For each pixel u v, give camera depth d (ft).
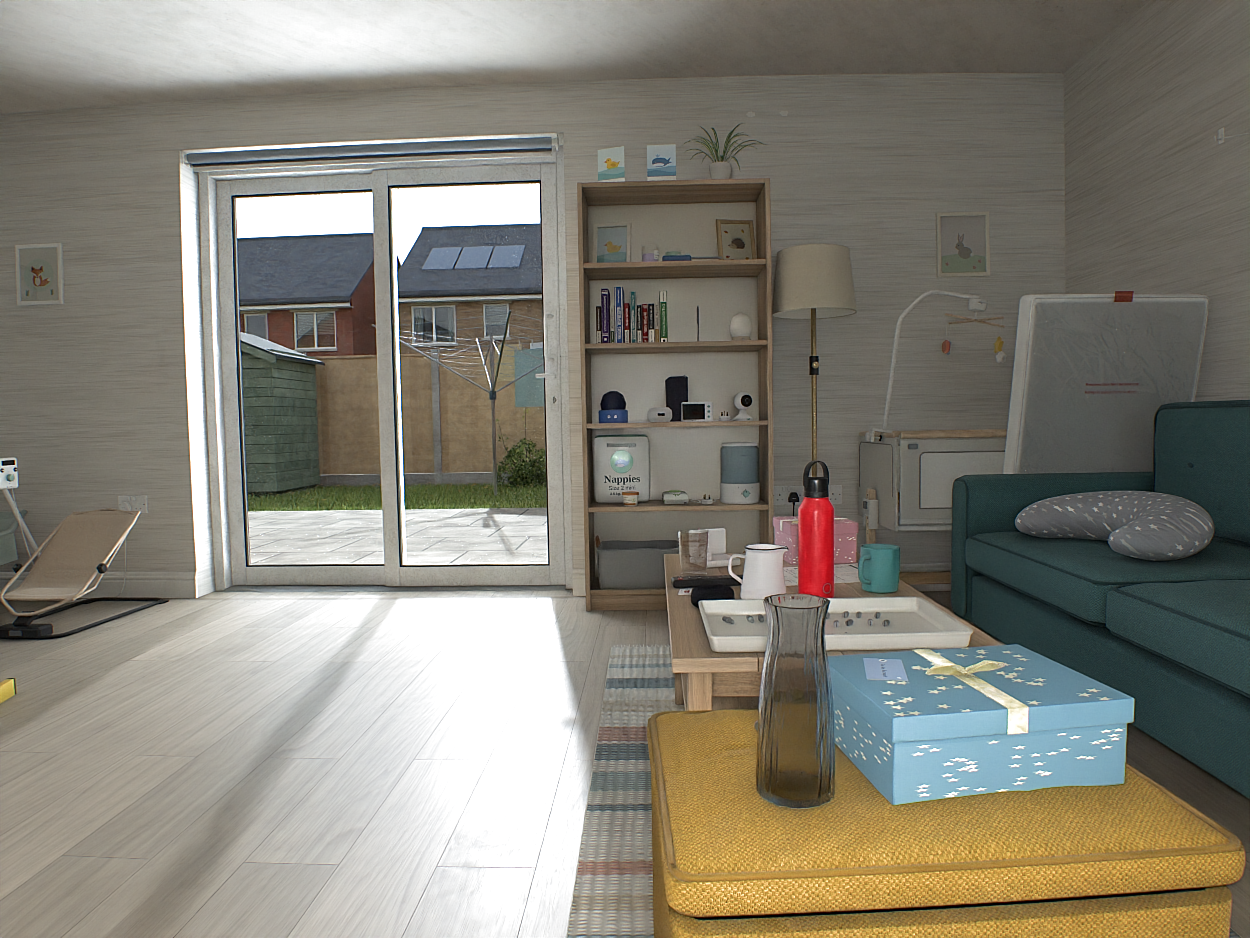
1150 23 9.030
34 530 11.975
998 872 2.213
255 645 9.245
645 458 11.016
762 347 10.826
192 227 11.911
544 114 11.356
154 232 11.633
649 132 11.327
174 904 4.113
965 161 11.214
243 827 4.956
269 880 4.358
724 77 11.247
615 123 11.334
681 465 11.524
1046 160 11.176
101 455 11.868
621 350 10.926
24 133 11.601
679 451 11.513
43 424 11.867
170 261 11.653
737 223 11.030
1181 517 5.892
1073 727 2.549
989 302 11.326
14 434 11.892
